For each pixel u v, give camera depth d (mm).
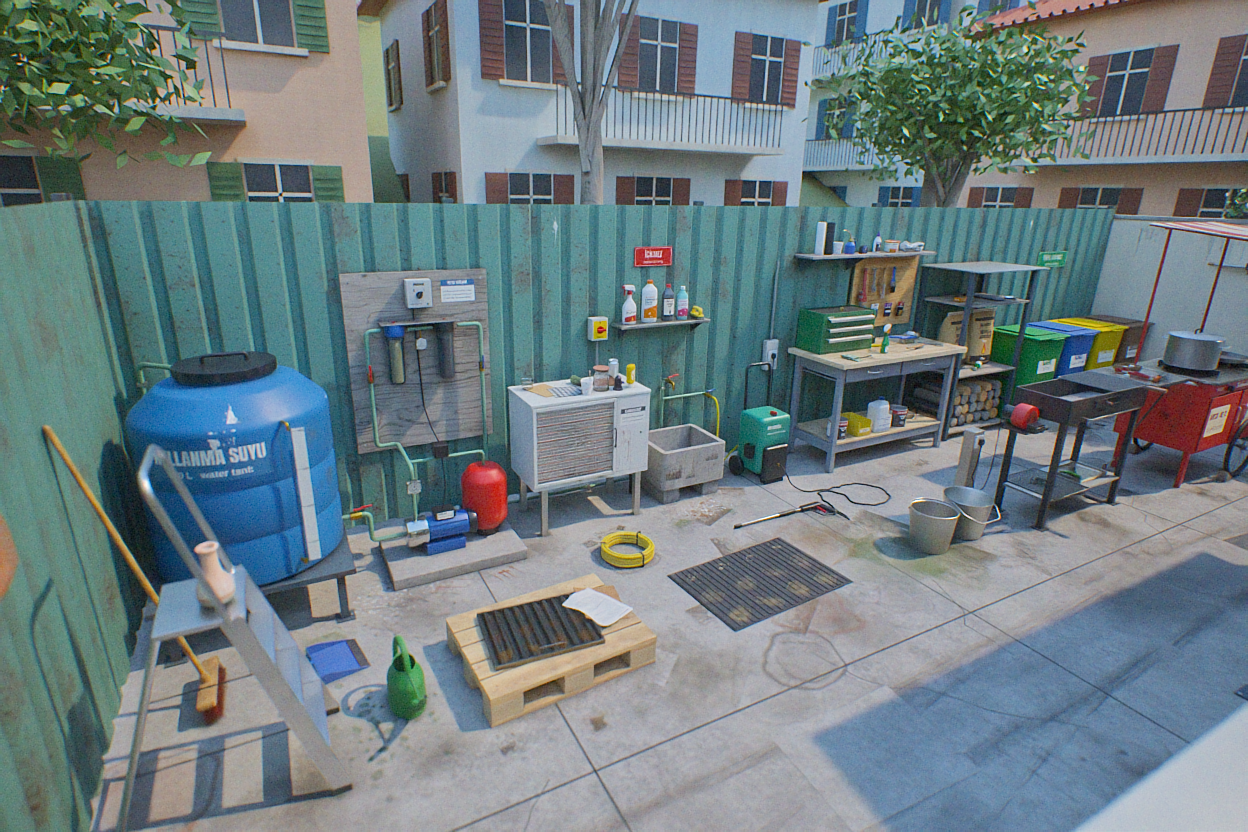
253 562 3001
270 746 2566
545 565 3837
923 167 9948
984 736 2688
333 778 2347
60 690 2125
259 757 2515
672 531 4250
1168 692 2950
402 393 3979
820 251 5083
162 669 2957
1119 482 4721
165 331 3362
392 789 2395
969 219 6015
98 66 5499
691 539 4157
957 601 3579
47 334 2433
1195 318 6572
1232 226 5244
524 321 4242
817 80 9043
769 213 4916
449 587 3606
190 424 2781
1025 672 3055
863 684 2959
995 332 6288
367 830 2241
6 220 2205
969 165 9450
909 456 5551
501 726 2685
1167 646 3254
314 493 3162
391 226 3709
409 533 3690
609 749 2586
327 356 3742
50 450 2294
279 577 3087
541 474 4044
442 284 3910
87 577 2489
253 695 2818
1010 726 2741
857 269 5468
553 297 4290
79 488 2544
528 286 4189
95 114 6074
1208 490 5017
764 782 2456
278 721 2685
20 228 2312
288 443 2985
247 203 3358
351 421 3922
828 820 2313
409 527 3700
